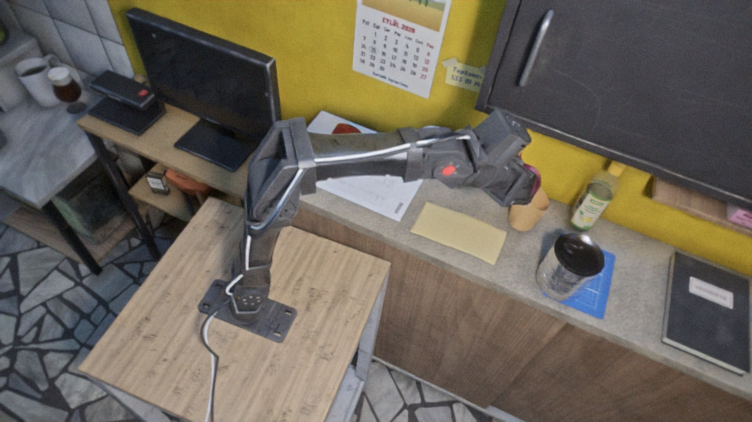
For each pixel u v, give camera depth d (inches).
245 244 28.89
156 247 76.16
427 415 66.87
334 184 46.44
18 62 66.29
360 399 67.49
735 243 42.25
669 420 48.27
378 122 50.48
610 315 40.41
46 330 69.69
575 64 29.11
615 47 27.38
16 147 64.00
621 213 45.34
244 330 37.70
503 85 32.27
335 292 40.24
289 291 39.97
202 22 50.99
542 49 29.33
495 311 45.96
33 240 78.19
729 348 38.45
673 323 39.41
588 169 43.41
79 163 63.21
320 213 45.37
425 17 39.54
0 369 65.97
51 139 65.29
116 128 54.53
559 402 55.63
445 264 42.57
